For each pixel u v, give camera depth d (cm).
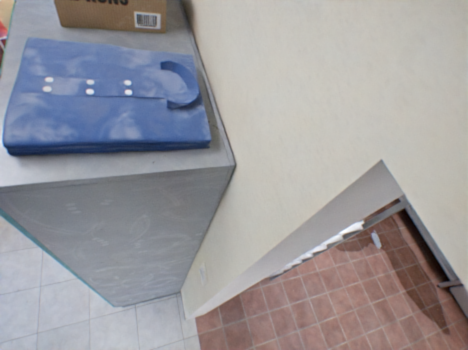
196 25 76.1
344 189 28.6
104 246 77.1
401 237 292.8
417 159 20.8
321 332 217.1
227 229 70.2
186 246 100.2
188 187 60.0
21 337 167.4
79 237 67.1
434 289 268.2
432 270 280.1
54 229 59.7
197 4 72.8
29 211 50.7
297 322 216.3
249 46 46.0
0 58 121.0
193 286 137.3
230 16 52.3
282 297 223.7
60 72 52.8
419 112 20.3
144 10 68.4
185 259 117.3
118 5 65.5
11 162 44.8
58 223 57.9
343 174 28.5
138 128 50.3
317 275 242.7
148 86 56.2
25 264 188.3
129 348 178.8
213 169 56.1
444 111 18.6
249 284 92.8
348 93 26.6
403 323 240.0
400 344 229.1
